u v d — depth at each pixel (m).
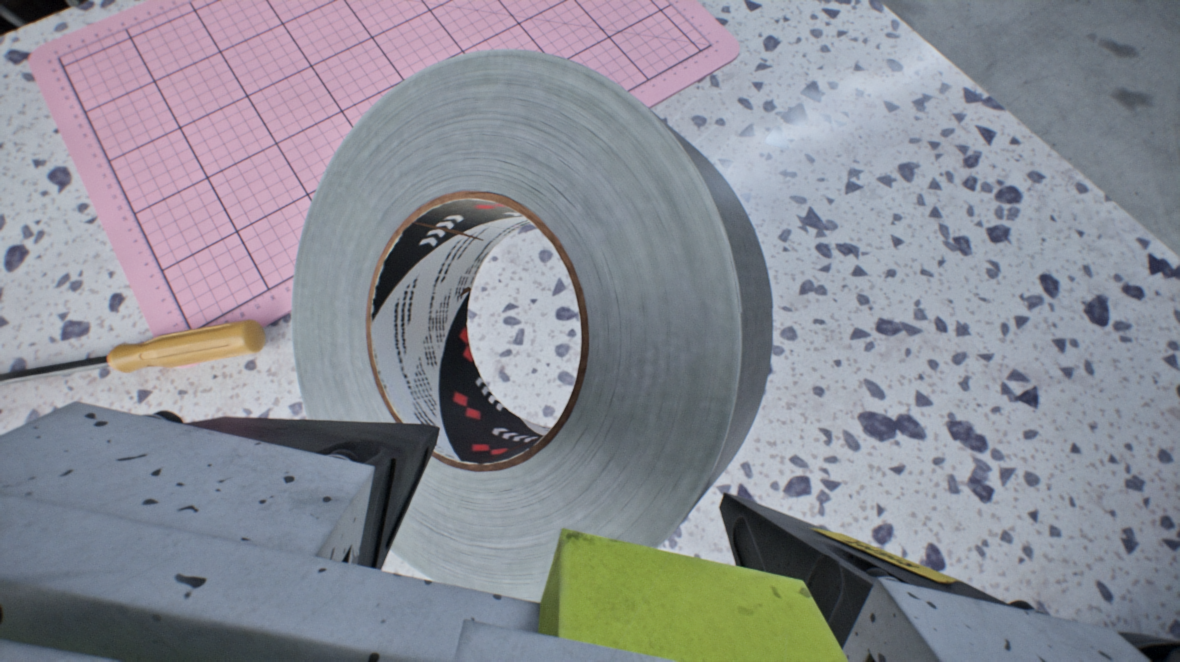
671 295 0.116
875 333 0.343
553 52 0.413
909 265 0.359
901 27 0.431
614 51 0.414
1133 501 0.310
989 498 0.310
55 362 0.328
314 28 0.418
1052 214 0.374
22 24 0.613
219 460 0.072
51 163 0.376
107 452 0.068
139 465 0.068
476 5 0.428
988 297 0.352
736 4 0.436
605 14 0.427
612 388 0.124
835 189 0.378
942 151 0.391
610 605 0.050
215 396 0.323
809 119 0.399
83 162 0.373
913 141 0.393
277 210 0.363
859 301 0.350
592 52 0.414
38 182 0.370
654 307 0.118
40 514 0.056
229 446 0.076
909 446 0.319
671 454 0.118
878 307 0.349
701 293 0.113
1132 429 0.324
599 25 0.423
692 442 0.116
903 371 0.334
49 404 0.319
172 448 0.072
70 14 0.422
